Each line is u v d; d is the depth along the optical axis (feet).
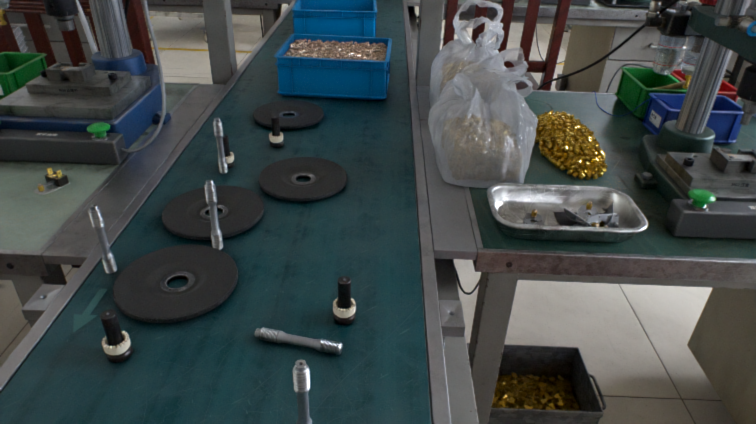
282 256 2.089
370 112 3.376
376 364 1.645
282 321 1.788
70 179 2.543
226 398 1.522
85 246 2.097
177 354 1.653
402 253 2.131
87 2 4.365
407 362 1.656
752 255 2.196
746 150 2.506
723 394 4.271
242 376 1.590
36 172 2.589
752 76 2.247
